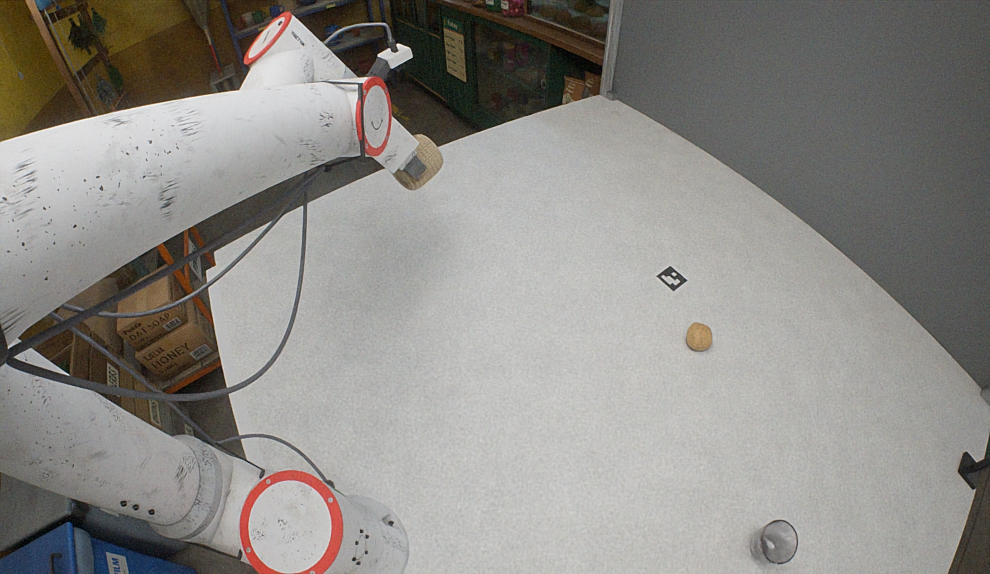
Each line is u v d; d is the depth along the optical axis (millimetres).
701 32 894
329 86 315
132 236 138
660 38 1011
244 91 221
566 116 1195
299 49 376
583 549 495
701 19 871
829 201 825
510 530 514
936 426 547
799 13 653
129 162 127
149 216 144
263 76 352
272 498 339
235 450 1366
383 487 548
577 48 1511
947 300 623
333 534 323
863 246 787
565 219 896
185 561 1061
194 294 332
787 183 911
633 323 727
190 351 1326
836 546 452
